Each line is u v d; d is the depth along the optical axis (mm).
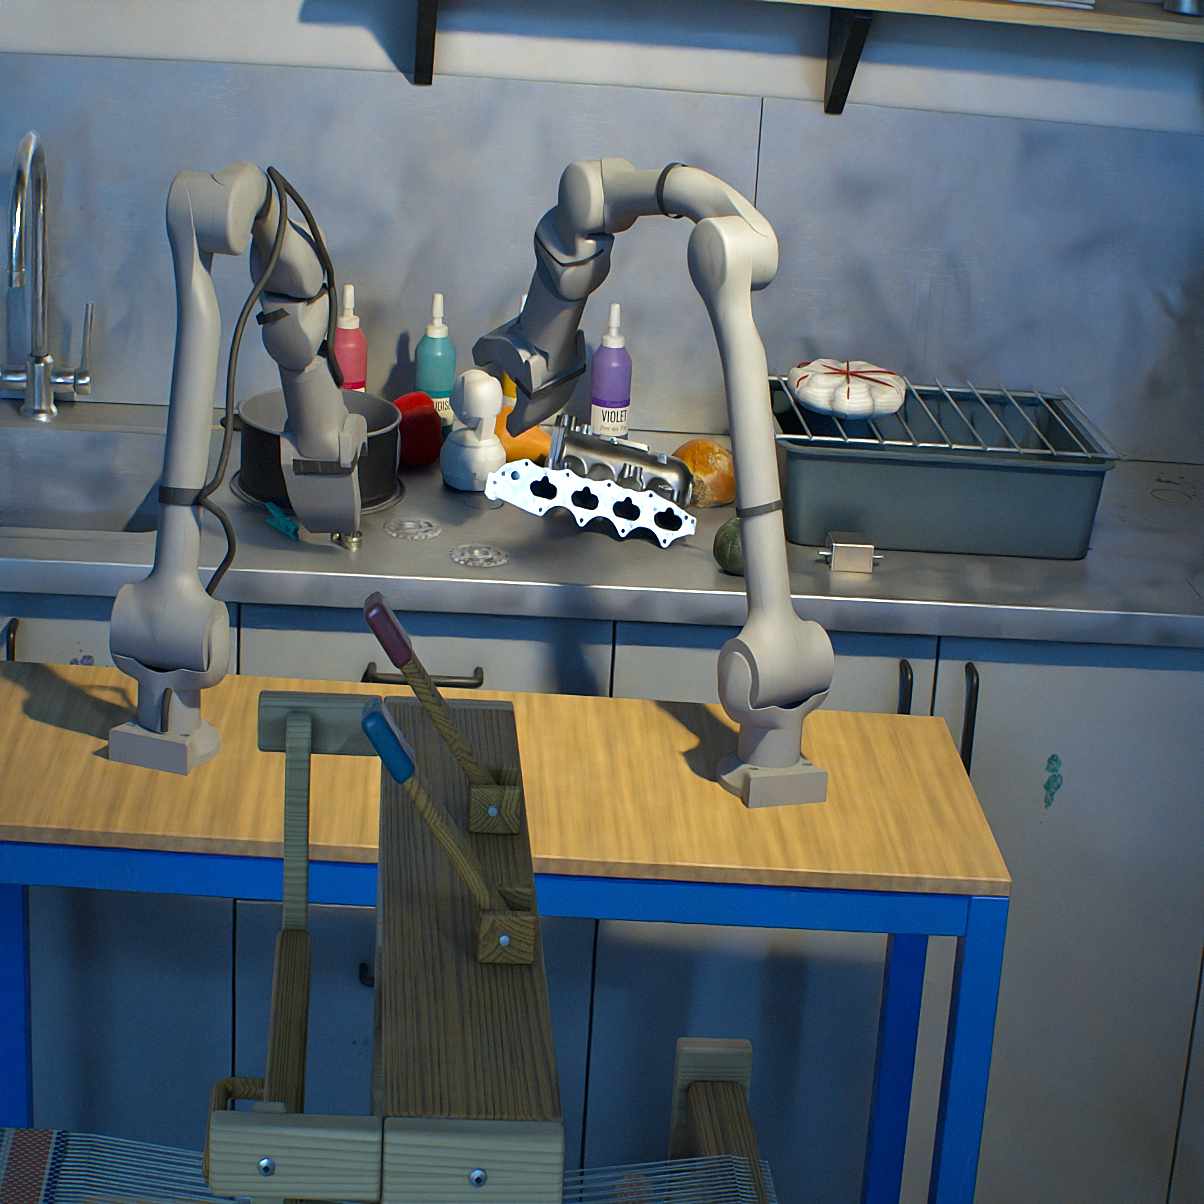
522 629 2851
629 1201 1796
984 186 3333
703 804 2425
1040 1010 3053
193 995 2942
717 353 3365
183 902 2907
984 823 2437
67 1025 2938
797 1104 3058
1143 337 3413
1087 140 3328
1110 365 3421
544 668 2867
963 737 2940
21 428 3172
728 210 2433
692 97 3264
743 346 2411
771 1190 1684
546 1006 1346
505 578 2808
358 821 2326
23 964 2663
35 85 3177
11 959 2661
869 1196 2797
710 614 2834
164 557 2385
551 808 2388
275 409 3100
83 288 3258
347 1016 2968
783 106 3278
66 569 2749
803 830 2389
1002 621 2870
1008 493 2990
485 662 2858
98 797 2323
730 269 2388
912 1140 3088
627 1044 3012
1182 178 3355
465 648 2851
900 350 3387
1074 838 2991
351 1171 1220
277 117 3220
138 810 2306
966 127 3308
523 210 3285
